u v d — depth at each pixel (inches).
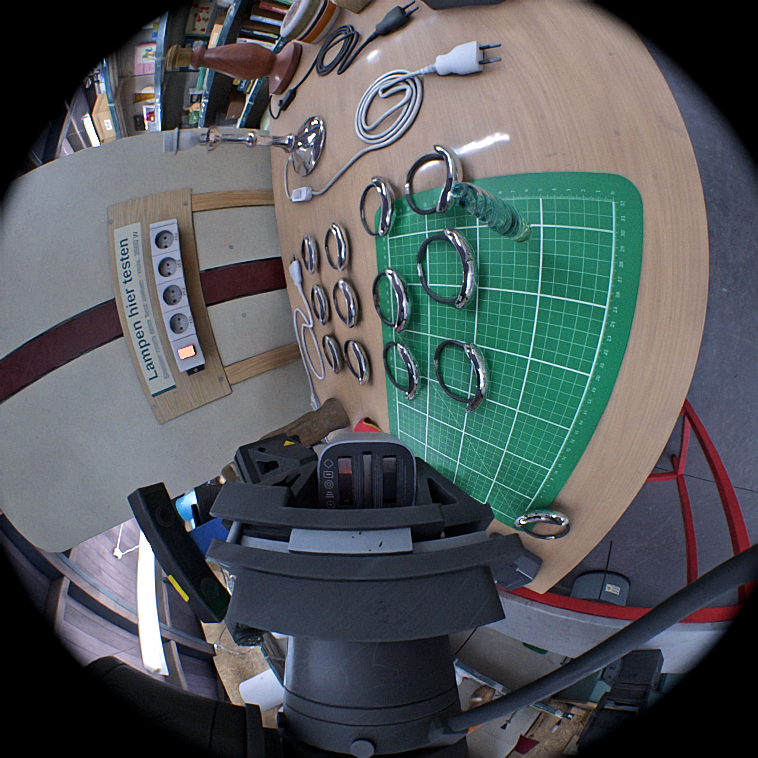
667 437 3.26
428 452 11.34
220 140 5.67
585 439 5.34
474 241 5.97
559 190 3.60
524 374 6.41
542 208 4.16
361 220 8.71
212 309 14.84
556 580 7.25
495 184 4.69
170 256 10.20
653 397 3.52
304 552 2.15
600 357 4.48
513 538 2.07
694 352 2.36
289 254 15.23
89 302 6.93
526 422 6.84
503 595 10.53
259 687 18.99
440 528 2.56
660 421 3.41
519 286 5.58
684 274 2.10
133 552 38.30
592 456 5.31
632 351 3.79
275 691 19.39
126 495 9.83
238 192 13.26
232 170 12.18
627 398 4.15
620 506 4.60
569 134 2.59
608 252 3.43
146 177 7.16
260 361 18.58
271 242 17.02
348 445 4.08
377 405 13.41
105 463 8.63
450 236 5.80
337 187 9.11
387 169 6.87
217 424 16.52
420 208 6.71
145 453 11.62
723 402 9.31
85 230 4.92
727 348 8.16
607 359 4.34
